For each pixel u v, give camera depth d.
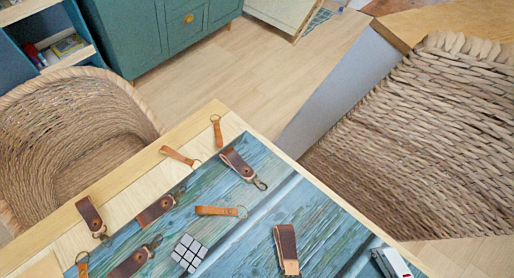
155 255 0.376
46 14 1.182
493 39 0.507
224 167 0.452
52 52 1.241
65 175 0.833
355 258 0.355
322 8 1.914
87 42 1.264
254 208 0.406
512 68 0.301
